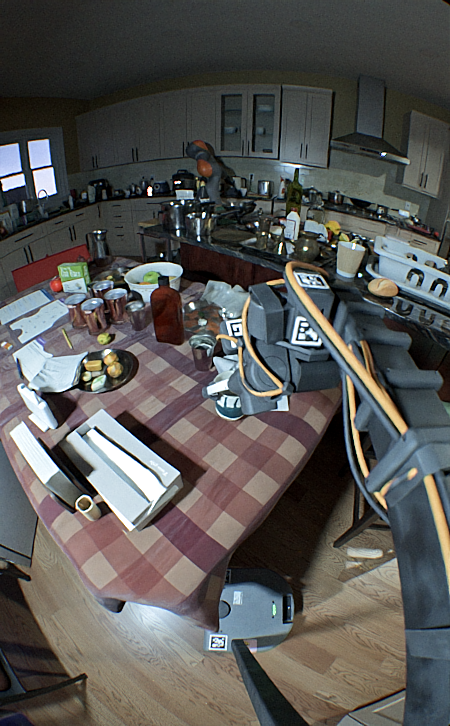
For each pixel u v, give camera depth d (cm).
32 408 55.7
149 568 35.4
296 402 63.7
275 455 52.4
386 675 43.3
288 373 27.7
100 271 130.3
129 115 245.8
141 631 68.7
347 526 103.2
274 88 190.4
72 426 57.8
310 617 73.1
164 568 35.5
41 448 38.9
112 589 32.1
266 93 197.5
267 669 56.7
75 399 64.3
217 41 126.8
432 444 10.2
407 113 164.2
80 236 303.0
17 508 86.4
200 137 254.1
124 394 66.2
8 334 87.5
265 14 76.9
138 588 32.5
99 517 41.7
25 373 71.0
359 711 28.5
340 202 249.7
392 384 14.4
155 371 72.8
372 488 13.9
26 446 39.0
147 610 76.2
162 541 39.6
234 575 78.3
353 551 93.5
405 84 132.9
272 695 16.5
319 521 106.7
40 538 93.1
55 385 66.6
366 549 93.2
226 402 54.3
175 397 65.9
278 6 64.2
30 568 80.5
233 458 53.1
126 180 341.8
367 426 17.1
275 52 142.5
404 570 9.2
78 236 299.5
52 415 54.1
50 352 78.8
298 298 15.6
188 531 40.9
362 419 17.0
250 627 62.7
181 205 122.8
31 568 80.7
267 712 12.0
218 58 166.4
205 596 35.9
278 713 11.4
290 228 113.0
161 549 38.3
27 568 80.1
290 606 71.0
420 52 65.2
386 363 16.6
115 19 71.1
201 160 211.4
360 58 115.1
